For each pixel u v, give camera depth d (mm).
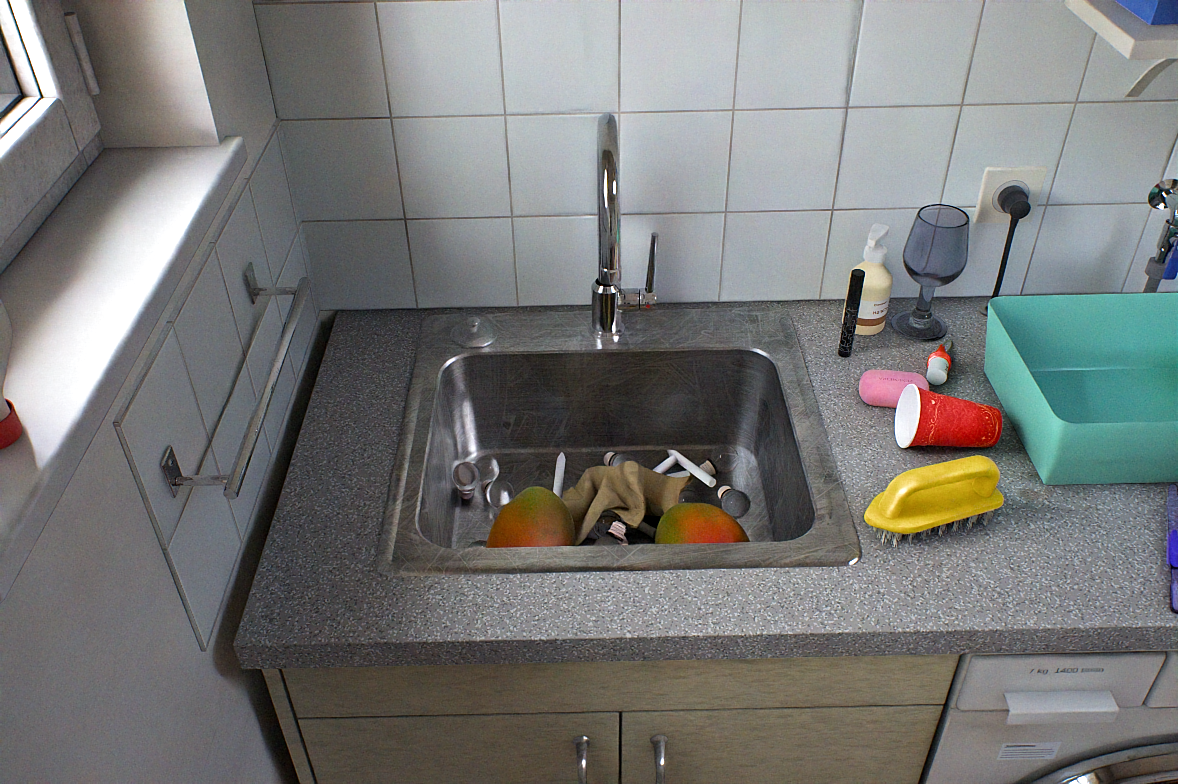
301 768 1271
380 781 1291
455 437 1490
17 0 944
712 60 1318
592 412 1513
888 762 1279
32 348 841
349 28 1287
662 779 1222
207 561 1063
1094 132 1385
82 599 809
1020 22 1293
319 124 1364
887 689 1187
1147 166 1417
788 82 1337
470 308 1547
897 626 1066
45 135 968
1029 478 1236
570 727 1225
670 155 1398
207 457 1070
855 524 1181
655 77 1331
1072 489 1220
